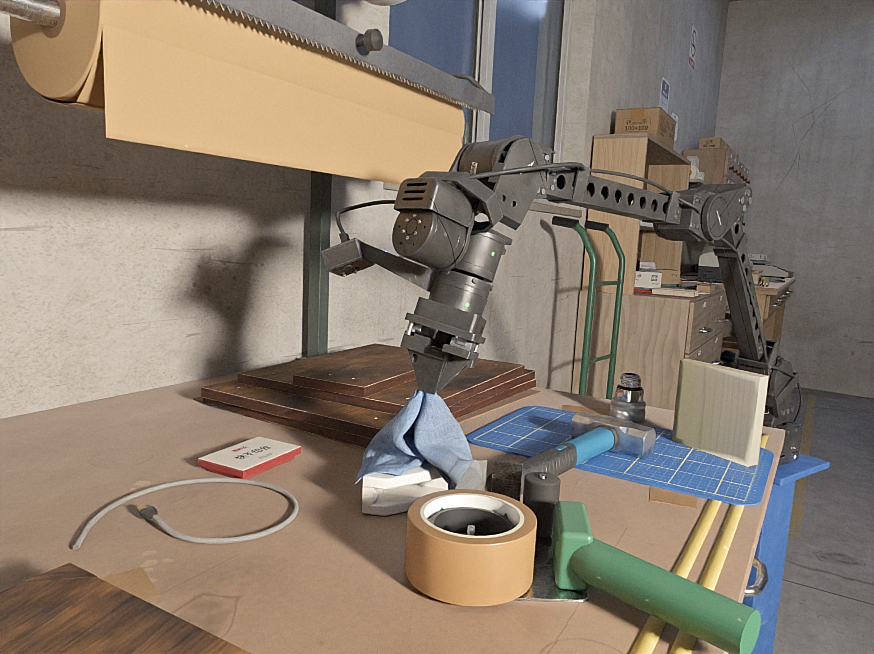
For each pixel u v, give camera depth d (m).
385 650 0.423
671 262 3.528
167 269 1.065
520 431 0.910
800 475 1.109
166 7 0.566
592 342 2.814
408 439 0.673
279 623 0.447
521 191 0.629
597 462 0.797
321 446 0.814
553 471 0.719
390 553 0.552
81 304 0.949
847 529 2.559
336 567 0.524
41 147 0.877
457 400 0.927
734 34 5.140
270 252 1.256
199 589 0.483
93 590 0.414
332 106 0.762
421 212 0.596
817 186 4.952
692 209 0.861
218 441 0.814
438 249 0.595
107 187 0.962
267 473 0.717
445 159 0.990
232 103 0.638
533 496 0.582
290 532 0.581
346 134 0.788
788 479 1.084
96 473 0.693
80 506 0.612
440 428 0.655
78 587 0.416
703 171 4.220
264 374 0.982
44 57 0.563
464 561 0.466
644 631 0.456
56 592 0.410
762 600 1.178
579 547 0.494
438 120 0.959
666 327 2.648
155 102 0.567
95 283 0.963
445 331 0.603
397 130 0.877
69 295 0.932
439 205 0.583
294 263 1.316
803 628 1.870
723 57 5.196
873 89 4.715
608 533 0.610
